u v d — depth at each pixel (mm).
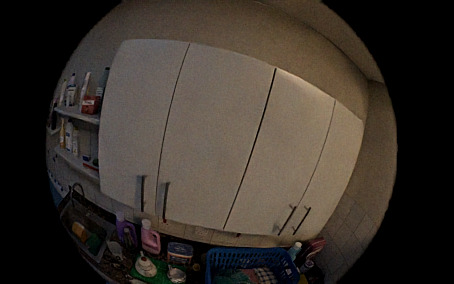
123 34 656
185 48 457
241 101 518
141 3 574
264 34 734
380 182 618
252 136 552
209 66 481
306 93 519
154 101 500
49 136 742
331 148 586
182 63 475
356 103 867
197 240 1087
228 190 602
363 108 880
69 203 776
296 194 631
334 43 720
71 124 695
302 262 991
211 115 525
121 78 463
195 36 723
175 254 849
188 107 514
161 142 539
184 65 474
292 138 562
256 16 694
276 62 786
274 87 510
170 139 538
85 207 840
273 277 796
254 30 726
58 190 791
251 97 516
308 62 786
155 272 675
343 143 584
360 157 957
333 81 821
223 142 552
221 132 542
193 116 523
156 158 553
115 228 930
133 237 836
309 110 537
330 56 768
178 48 455
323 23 551
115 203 971
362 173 892
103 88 682
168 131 530
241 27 718
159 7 624
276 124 545
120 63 445
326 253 942
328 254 907
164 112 512
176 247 905
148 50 445
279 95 518
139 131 523
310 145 574
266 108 528
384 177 572
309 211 670
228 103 518
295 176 606
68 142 697
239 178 591
